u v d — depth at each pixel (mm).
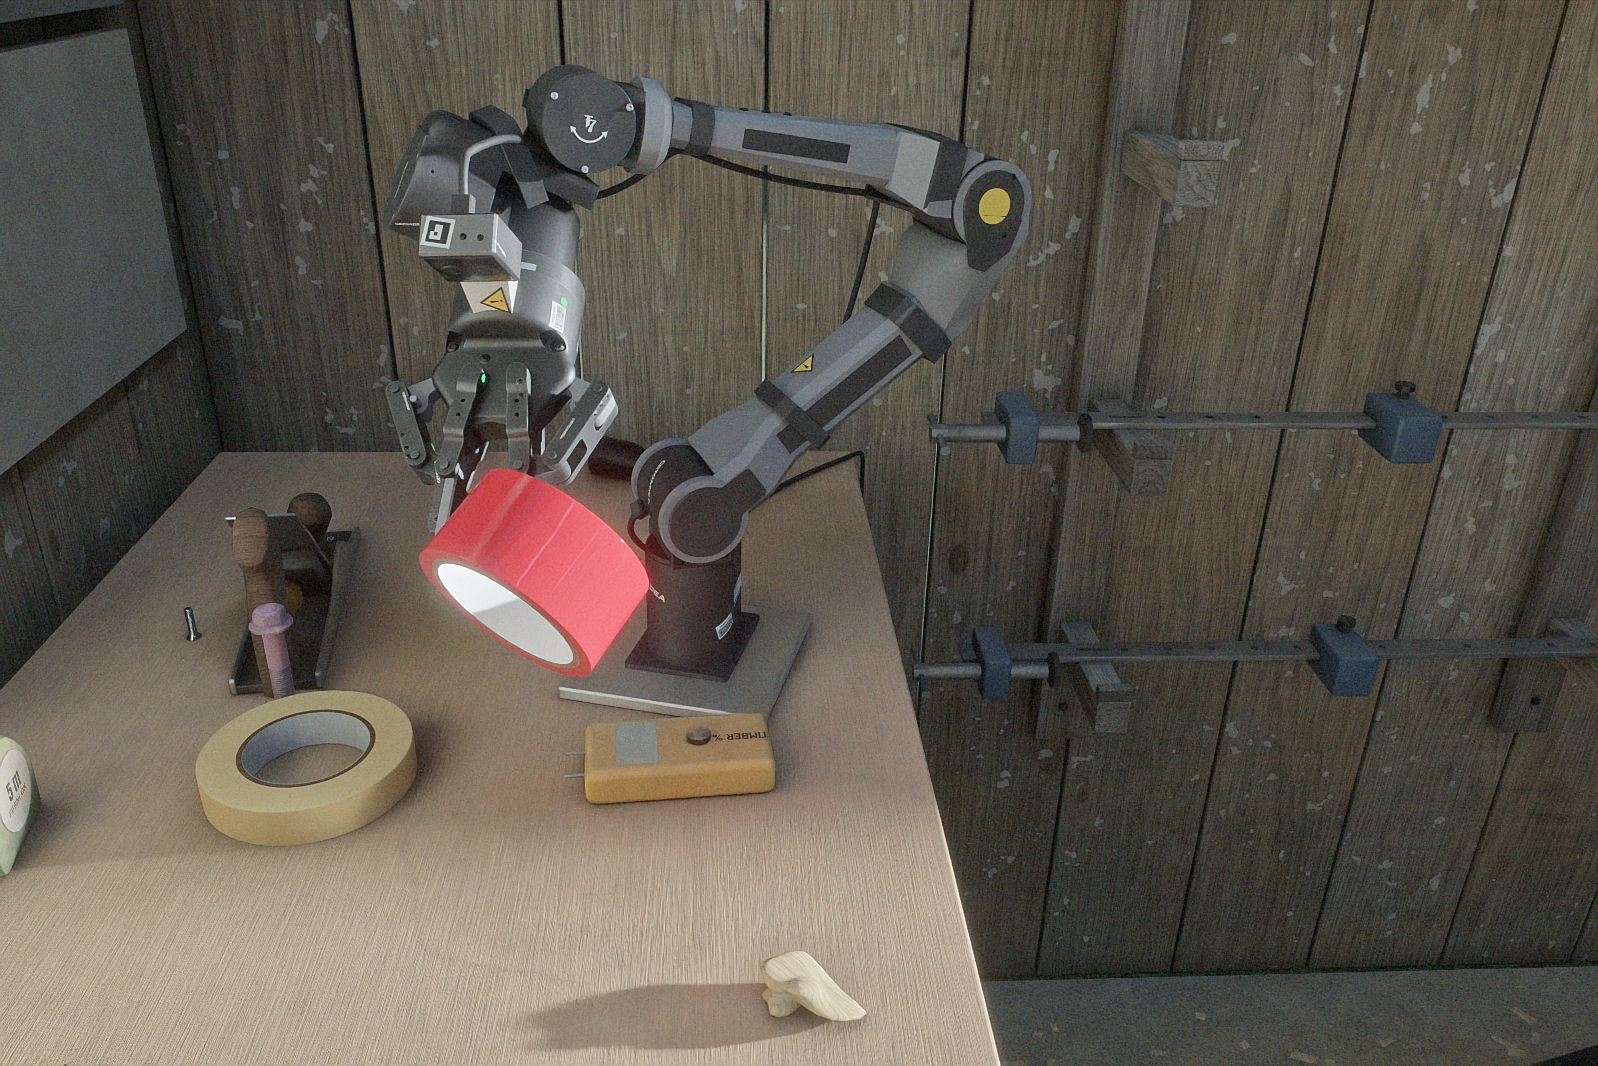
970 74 1257
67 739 842
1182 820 1698
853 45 1238
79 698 885
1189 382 1416
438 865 739
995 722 1610
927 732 1611
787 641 954
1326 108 1289
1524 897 1794
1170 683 1597
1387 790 1693
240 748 794
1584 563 1491
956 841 1694
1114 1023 1738
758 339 1367
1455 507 1505
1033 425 1230
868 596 1041
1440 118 1300
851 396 872
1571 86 1292
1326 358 1411
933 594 1521
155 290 1188
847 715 886
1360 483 1484
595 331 1354
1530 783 1701
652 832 769
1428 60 1273
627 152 741
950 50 1245
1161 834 1707
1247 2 1240
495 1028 632
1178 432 1442
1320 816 1708
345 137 1252
